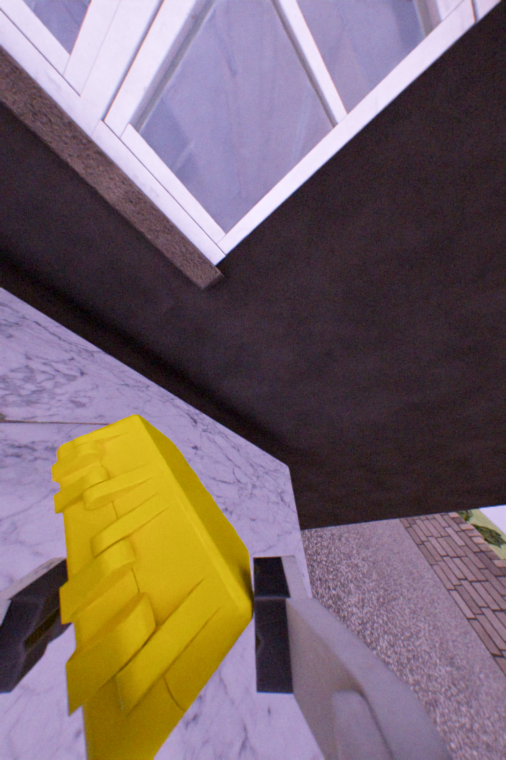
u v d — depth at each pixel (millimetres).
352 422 714
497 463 819
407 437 748
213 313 490
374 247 385
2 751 129
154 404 454
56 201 372
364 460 868
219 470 456
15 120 311
